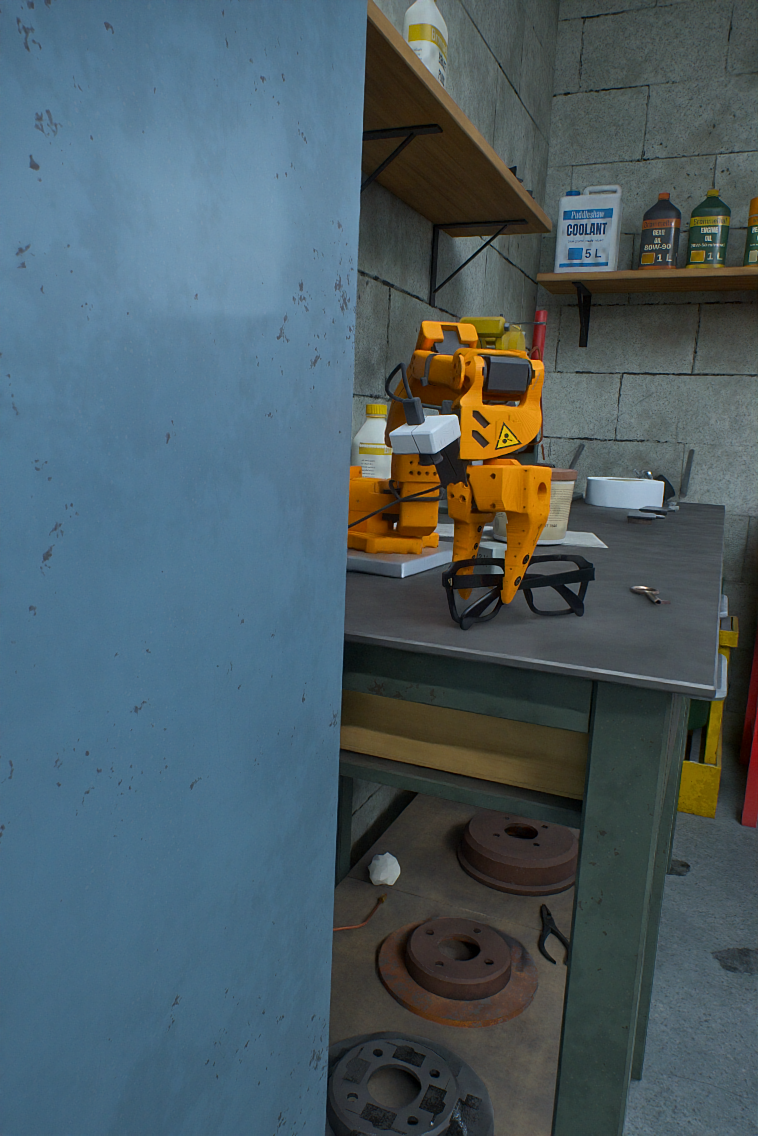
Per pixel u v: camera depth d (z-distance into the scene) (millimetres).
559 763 628
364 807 1836
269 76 368
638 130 2617
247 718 414
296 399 424
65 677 292
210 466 360
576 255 2564
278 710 443
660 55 2562
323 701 495
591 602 706
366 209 1507
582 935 572
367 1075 991
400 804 2066
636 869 550
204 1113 418
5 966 281
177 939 377
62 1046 312
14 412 258
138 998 354
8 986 283
